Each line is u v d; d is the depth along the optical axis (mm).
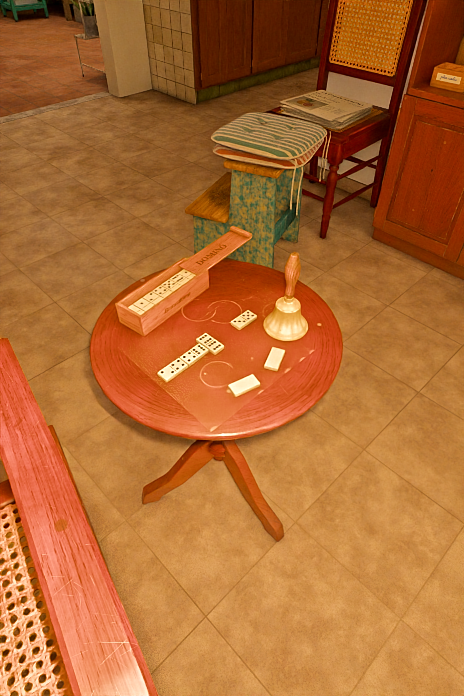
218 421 699
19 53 4421
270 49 3570
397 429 1362
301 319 830
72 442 1323
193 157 2733
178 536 1133
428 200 1791
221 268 981
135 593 1040
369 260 1983
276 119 1713
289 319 809
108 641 407
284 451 1306
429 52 1604
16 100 3445
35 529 480
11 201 2336
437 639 980
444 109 1585
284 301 805
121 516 1168
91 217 2227
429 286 1855
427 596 1040
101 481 1236
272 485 1231
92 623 417
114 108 3333
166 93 3559
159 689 916
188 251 2024
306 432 1352
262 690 916
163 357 793
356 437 1341
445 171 1689
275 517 1109
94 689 382
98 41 4788
